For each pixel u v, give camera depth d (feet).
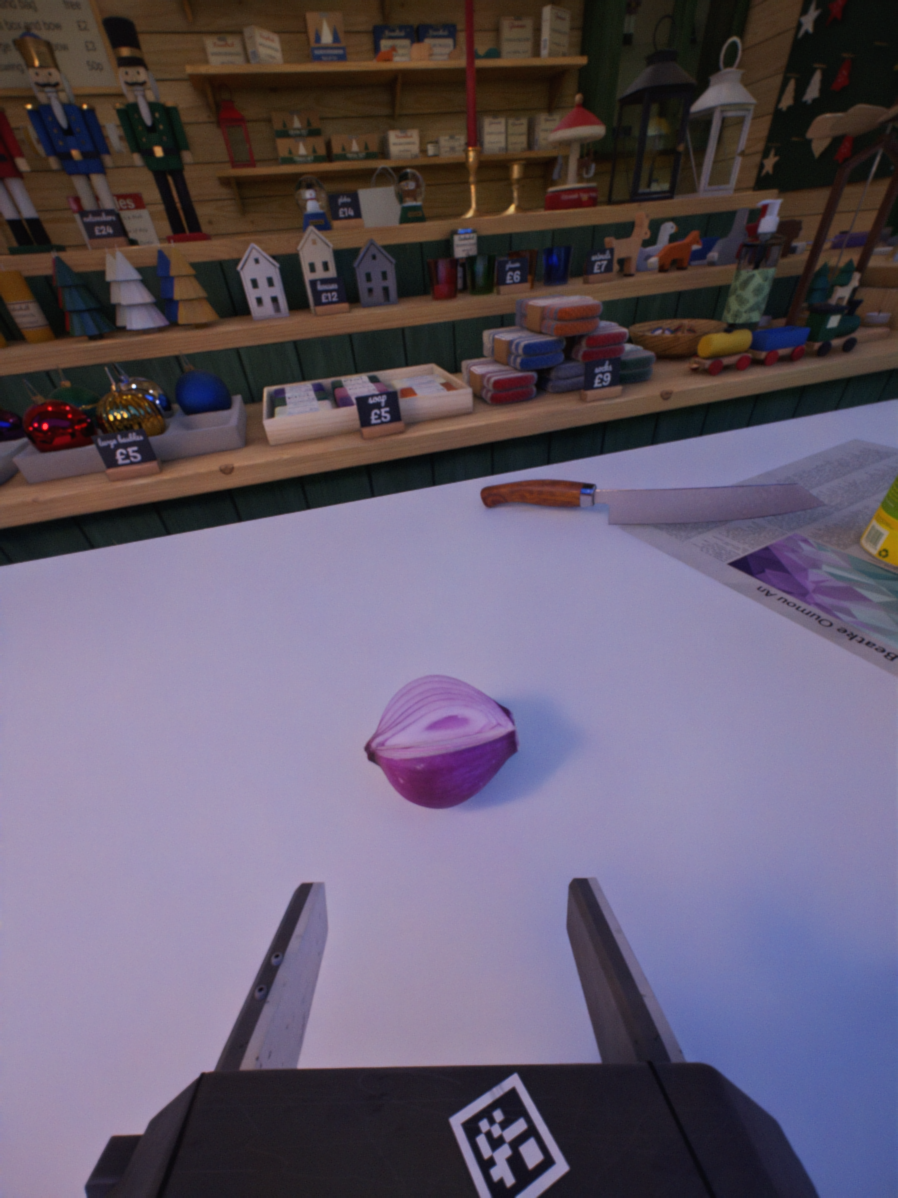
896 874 0.720
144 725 1.064
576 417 2.320
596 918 0.422
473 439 2.233
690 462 1.984
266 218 7.250
